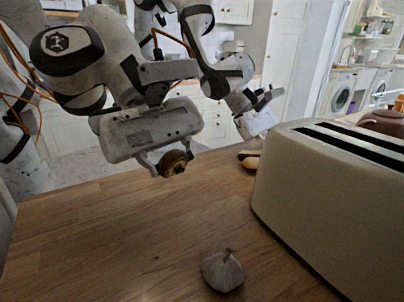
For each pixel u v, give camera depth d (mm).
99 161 971
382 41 4517
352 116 1054
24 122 1531
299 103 2802
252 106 714
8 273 326
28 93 660
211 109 2337
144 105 411
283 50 2476
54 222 419
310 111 2820
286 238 357
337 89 3405
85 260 347
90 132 1818
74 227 408
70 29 327
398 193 214
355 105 3968
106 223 418
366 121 664
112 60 353
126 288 308
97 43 339
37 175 731
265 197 385
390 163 266
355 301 276
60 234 393
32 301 291
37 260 346
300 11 2359
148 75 266
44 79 343
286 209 343
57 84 343
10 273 326
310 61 2549
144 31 798
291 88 2812
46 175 771
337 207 267
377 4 3665
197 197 490
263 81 2515
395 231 221
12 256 352
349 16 3243
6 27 1421
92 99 416
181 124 394
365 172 237
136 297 297
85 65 336
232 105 713
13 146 652
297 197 319
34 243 375
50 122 1635
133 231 401
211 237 390
